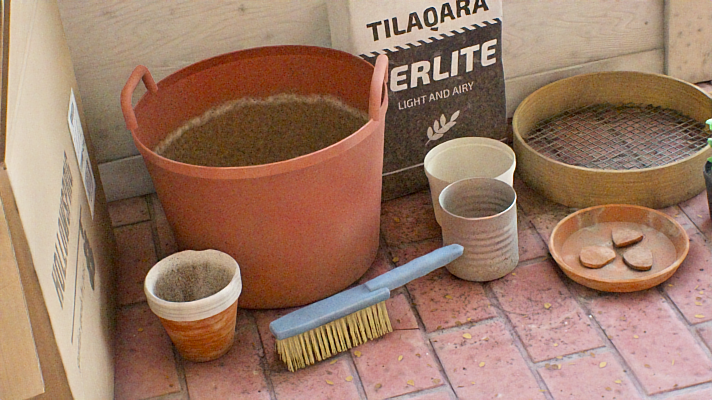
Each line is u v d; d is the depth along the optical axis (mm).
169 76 1839
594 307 1693
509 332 1670
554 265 1785
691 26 2121
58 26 1691
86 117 1973
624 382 1563
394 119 1900
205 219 1672
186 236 1728
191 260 1701
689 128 2060
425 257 1700
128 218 2000
